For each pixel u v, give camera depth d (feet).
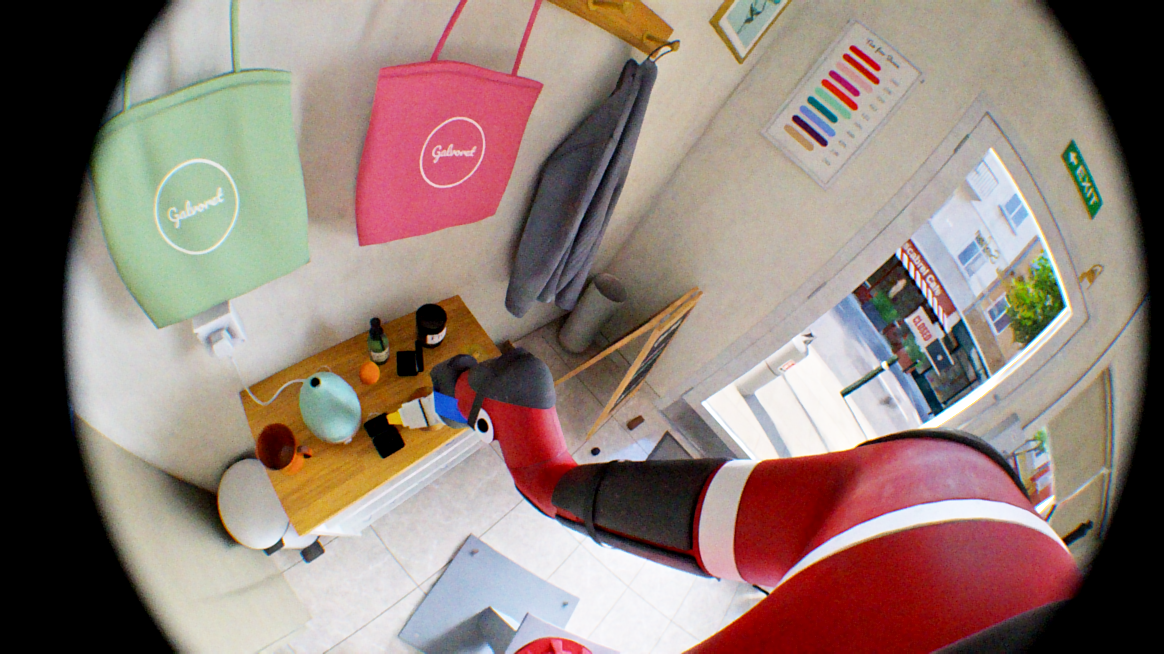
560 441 1.256
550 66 1.503
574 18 1.278
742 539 0.467
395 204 1.289
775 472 0.523
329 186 1.098
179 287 0.479
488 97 1.203
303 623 1.221
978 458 0.182
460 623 2.329
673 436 5.705
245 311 1.037
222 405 1.107
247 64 0.379
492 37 1.109
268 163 0.626
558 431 1.270
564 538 3.670
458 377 1.349
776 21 2.275
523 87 1.300
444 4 0.804
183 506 0.647
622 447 5.043
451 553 2.877
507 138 1.512
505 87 1.233
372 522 2.601
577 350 5.675
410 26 0.795
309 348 1.668
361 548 2.336
